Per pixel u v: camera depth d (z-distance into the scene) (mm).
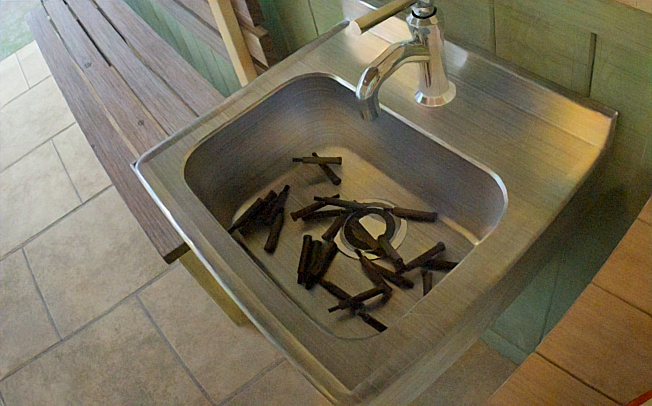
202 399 1052
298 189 694
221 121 645
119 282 1365
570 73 521
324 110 716
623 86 474
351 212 632
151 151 616
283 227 646
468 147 552
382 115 631
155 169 593
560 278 722
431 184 614
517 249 441
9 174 1782
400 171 656
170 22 1713
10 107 2138
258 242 632
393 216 636
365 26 499
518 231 458
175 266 1407
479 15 584
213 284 1119
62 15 1772
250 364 1133
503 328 986
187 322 1247
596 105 501
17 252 1466
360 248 605
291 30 983
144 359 1151
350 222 626
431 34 554
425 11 548
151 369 1126
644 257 377
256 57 987
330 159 710
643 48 429
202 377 1106
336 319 531
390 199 658
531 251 453
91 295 1327
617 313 344
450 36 629
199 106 1271
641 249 384
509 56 579
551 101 536
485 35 592
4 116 2089
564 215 483
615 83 480
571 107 518
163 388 1078
